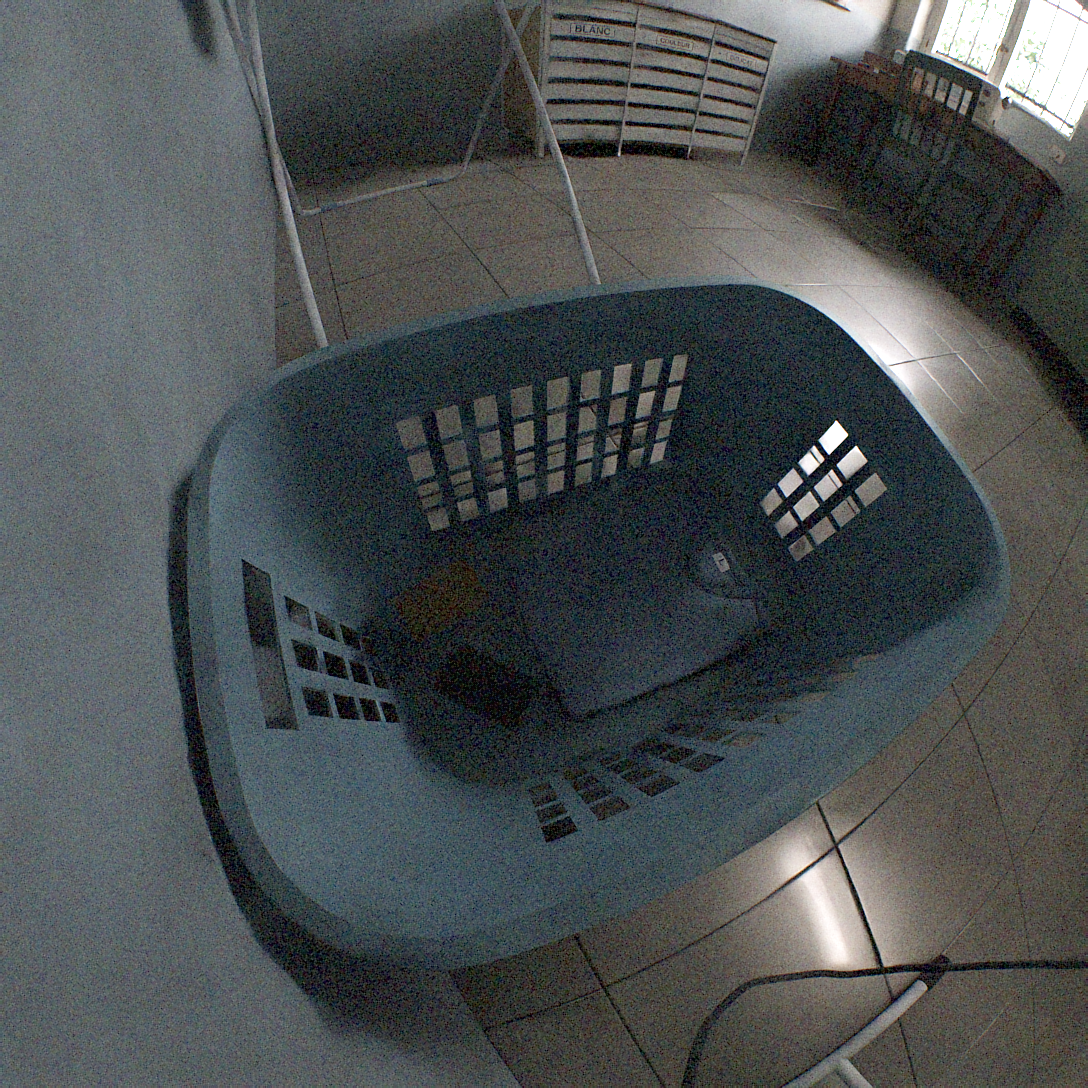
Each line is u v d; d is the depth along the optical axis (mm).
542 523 532
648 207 994
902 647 263
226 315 433
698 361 419
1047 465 691
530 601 474
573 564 495
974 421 710
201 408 323
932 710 439
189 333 315
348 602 397
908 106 911
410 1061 164
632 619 474
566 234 875
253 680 211
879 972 167
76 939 55
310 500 344
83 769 101
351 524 399
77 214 129
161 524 222
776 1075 236
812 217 1150
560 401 625
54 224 109
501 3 402
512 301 312
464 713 435
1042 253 947
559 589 482
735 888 360
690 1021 289
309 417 307
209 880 138
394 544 464
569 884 165
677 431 502
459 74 1033
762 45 819
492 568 505
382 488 402
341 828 212
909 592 324
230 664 197
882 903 333
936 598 287
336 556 388
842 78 1081
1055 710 422
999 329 1024
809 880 358
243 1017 95
